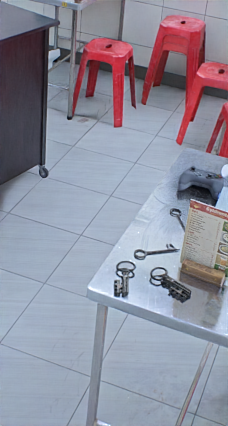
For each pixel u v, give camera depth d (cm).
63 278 287.4
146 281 174.0
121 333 262.5
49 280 285.4
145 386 240.9
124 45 409.3
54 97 442.6
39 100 327.8
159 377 245.1
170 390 240.4
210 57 454.4
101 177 361.3
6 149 321.5
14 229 314.0
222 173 215.3
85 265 296.3
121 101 407.6
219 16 437.7
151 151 391.6
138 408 232.3
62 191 345.9
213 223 169.2
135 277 174.9
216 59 453.5
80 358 249.4
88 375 242.9
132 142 398.8
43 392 234.4
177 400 236.8
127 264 179.2
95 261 299.4
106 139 399.0
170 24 419.0
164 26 417.9
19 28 295.4
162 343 260.0
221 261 173.8
